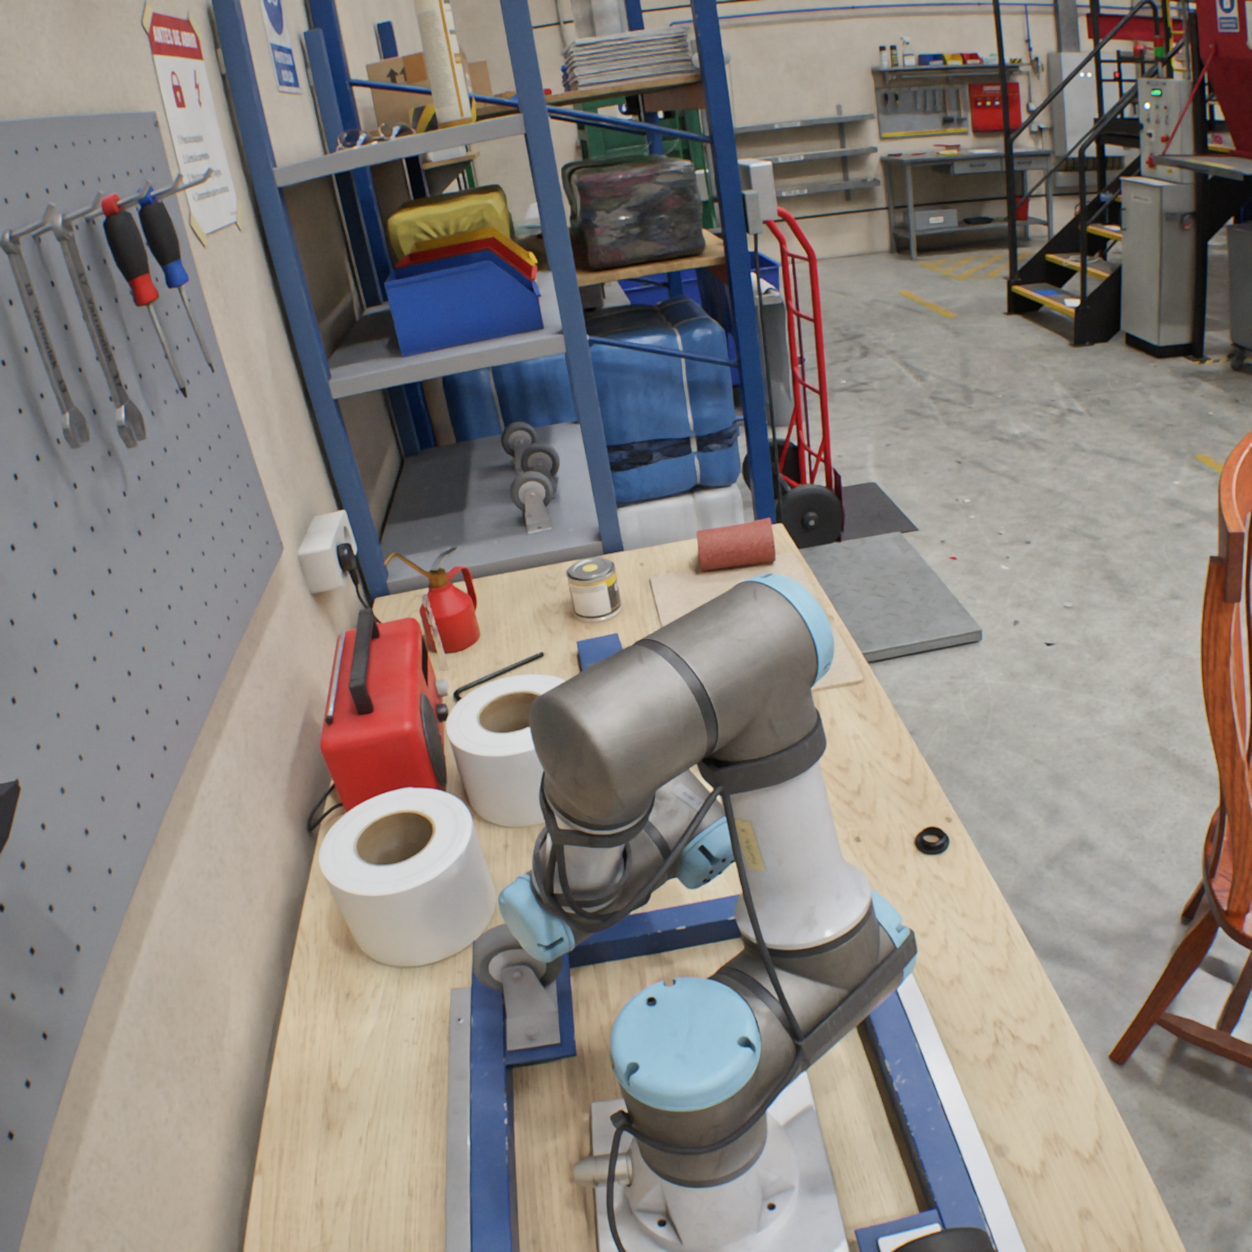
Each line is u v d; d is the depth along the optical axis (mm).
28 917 521
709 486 2614
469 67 2300
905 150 7893
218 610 937
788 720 535
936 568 3229
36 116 667
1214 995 1632
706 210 5290
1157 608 2806
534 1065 790
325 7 1775
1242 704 1379
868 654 2782
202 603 899
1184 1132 1407
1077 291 6388
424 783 1043
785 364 2501
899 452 4159
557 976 790
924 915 866
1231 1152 1344
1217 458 3681
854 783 1042
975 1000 773
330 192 1845
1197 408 4189
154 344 863
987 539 3353
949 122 7762
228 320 1140
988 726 2470
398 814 952
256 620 1091
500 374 2348
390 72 1959
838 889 586
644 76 2011
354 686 1014
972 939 831
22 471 604
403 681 1081
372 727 1011
